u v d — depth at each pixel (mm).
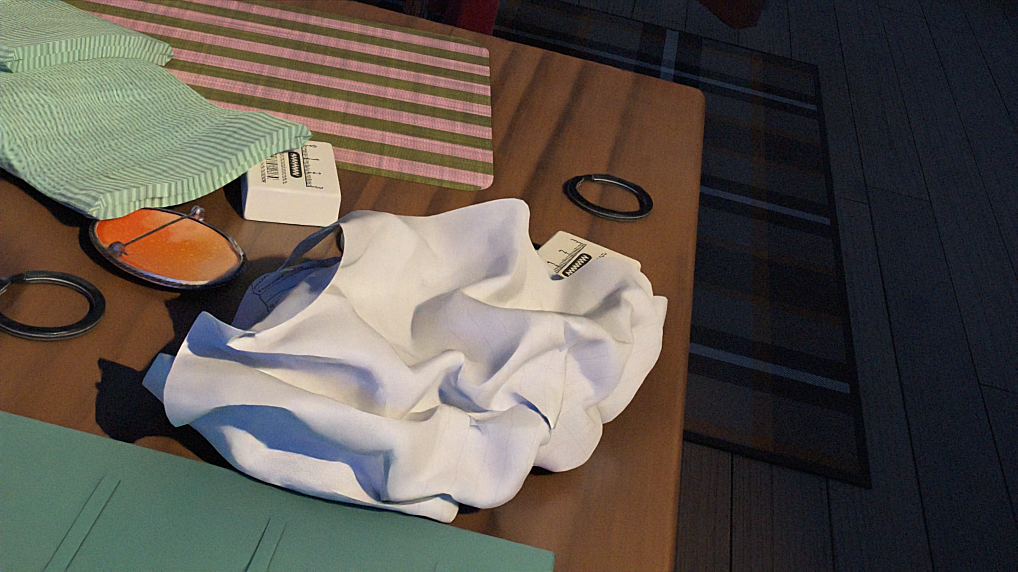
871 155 2726
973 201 2634
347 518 358
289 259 383
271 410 361
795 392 1919
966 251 2436
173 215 466
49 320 411
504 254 411
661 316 449
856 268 2294
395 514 363
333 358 351
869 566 1635
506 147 578
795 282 2196
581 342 384
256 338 353
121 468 357
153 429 379
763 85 2923
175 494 352
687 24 3176
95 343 406
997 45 3527
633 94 656
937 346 2123
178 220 457
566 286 438
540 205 539
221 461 373
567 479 397
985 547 1713
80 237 453
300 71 597
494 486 366
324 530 352
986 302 2283
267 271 458
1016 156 2882
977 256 2428
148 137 502
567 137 599
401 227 398
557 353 383
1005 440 1934
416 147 557
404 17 681
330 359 352
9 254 436
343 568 342
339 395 362
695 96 670
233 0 651
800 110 2842
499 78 640
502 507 380
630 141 609
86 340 407
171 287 439
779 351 2004
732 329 2031
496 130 590
